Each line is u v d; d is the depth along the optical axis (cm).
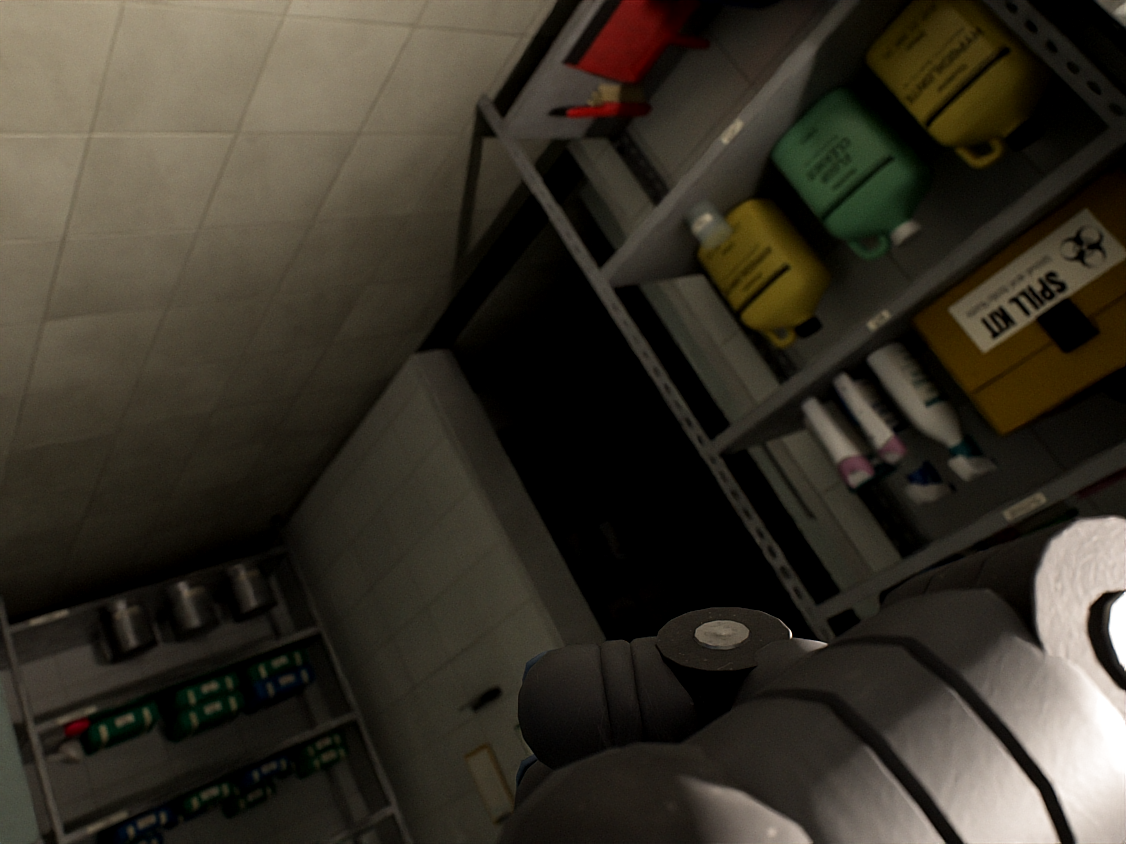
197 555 402.0
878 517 195.7
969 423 182.2
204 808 350.5
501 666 308.3
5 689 360.0
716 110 218.5
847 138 166.8
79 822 345.0
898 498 195.2
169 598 377.9
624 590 461.0
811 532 231.5
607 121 232.2
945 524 188.2
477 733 323.6
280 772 357.3
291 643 377.5
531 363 387.7
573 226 299.9
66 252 202.1
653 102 232.5
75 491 299.3
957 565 9.8
